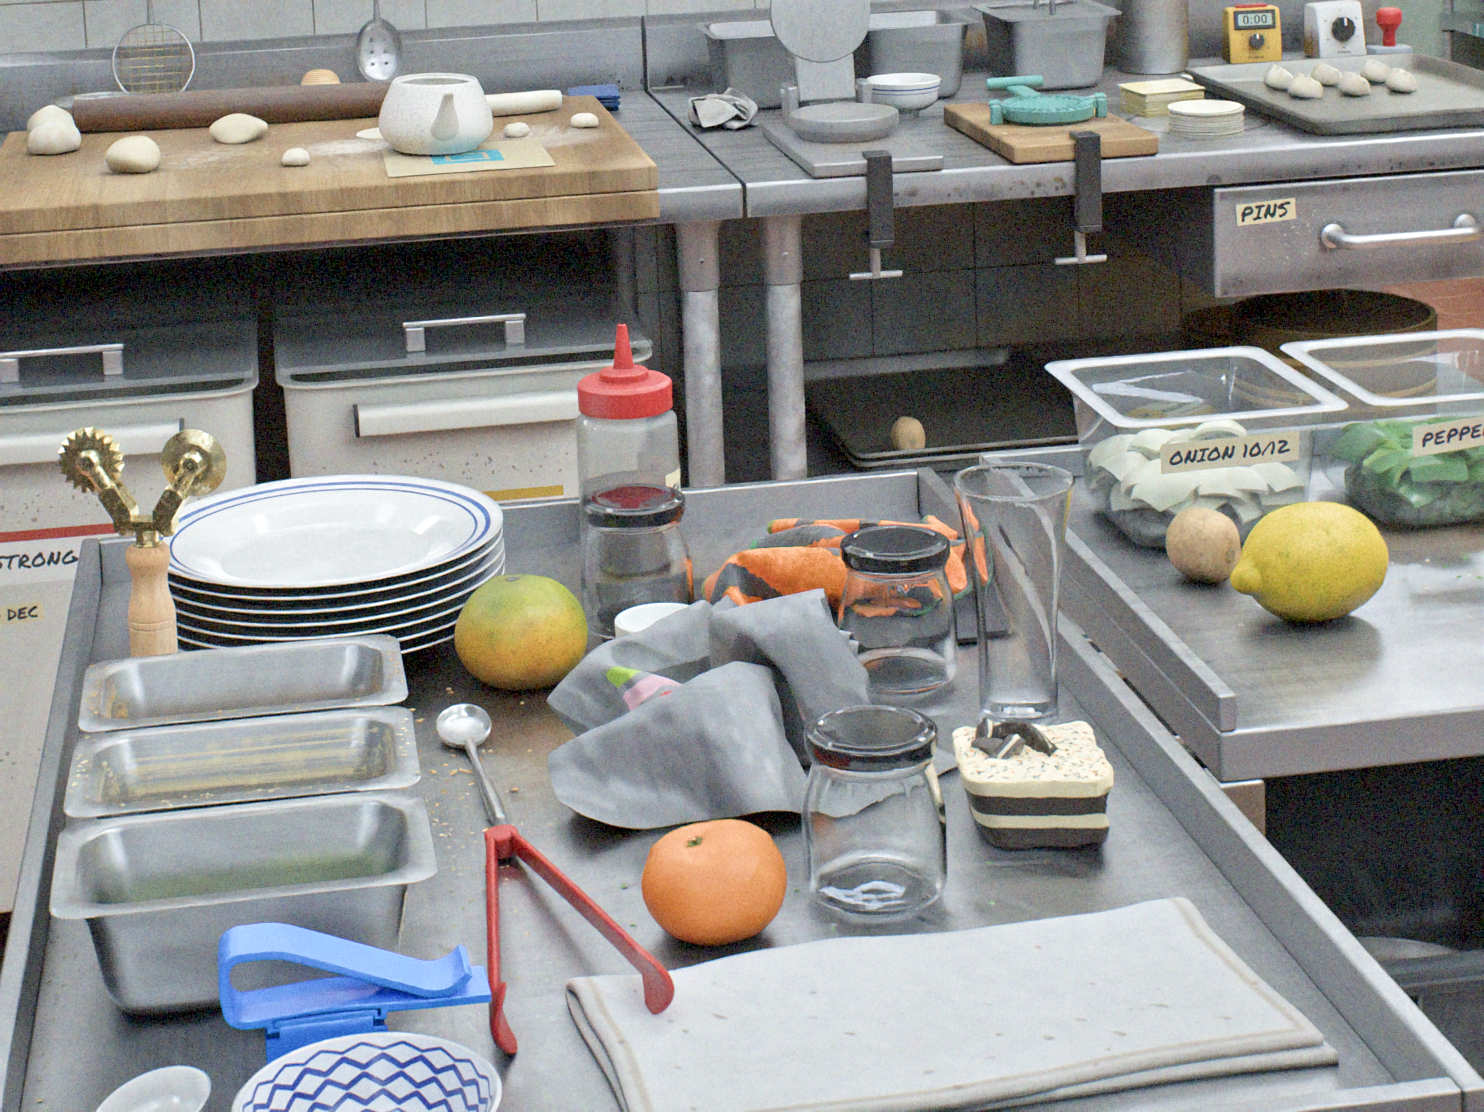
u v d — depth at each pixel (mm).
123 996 1241
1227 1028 1181
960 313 3869
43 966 1308
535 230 2973
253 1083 1105
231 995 1177
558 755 1472
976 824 1401
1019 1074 1149
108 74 3610
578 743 1471
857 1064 1167
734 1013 1216
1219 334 3610
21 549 2979
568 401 3009
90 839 1298
